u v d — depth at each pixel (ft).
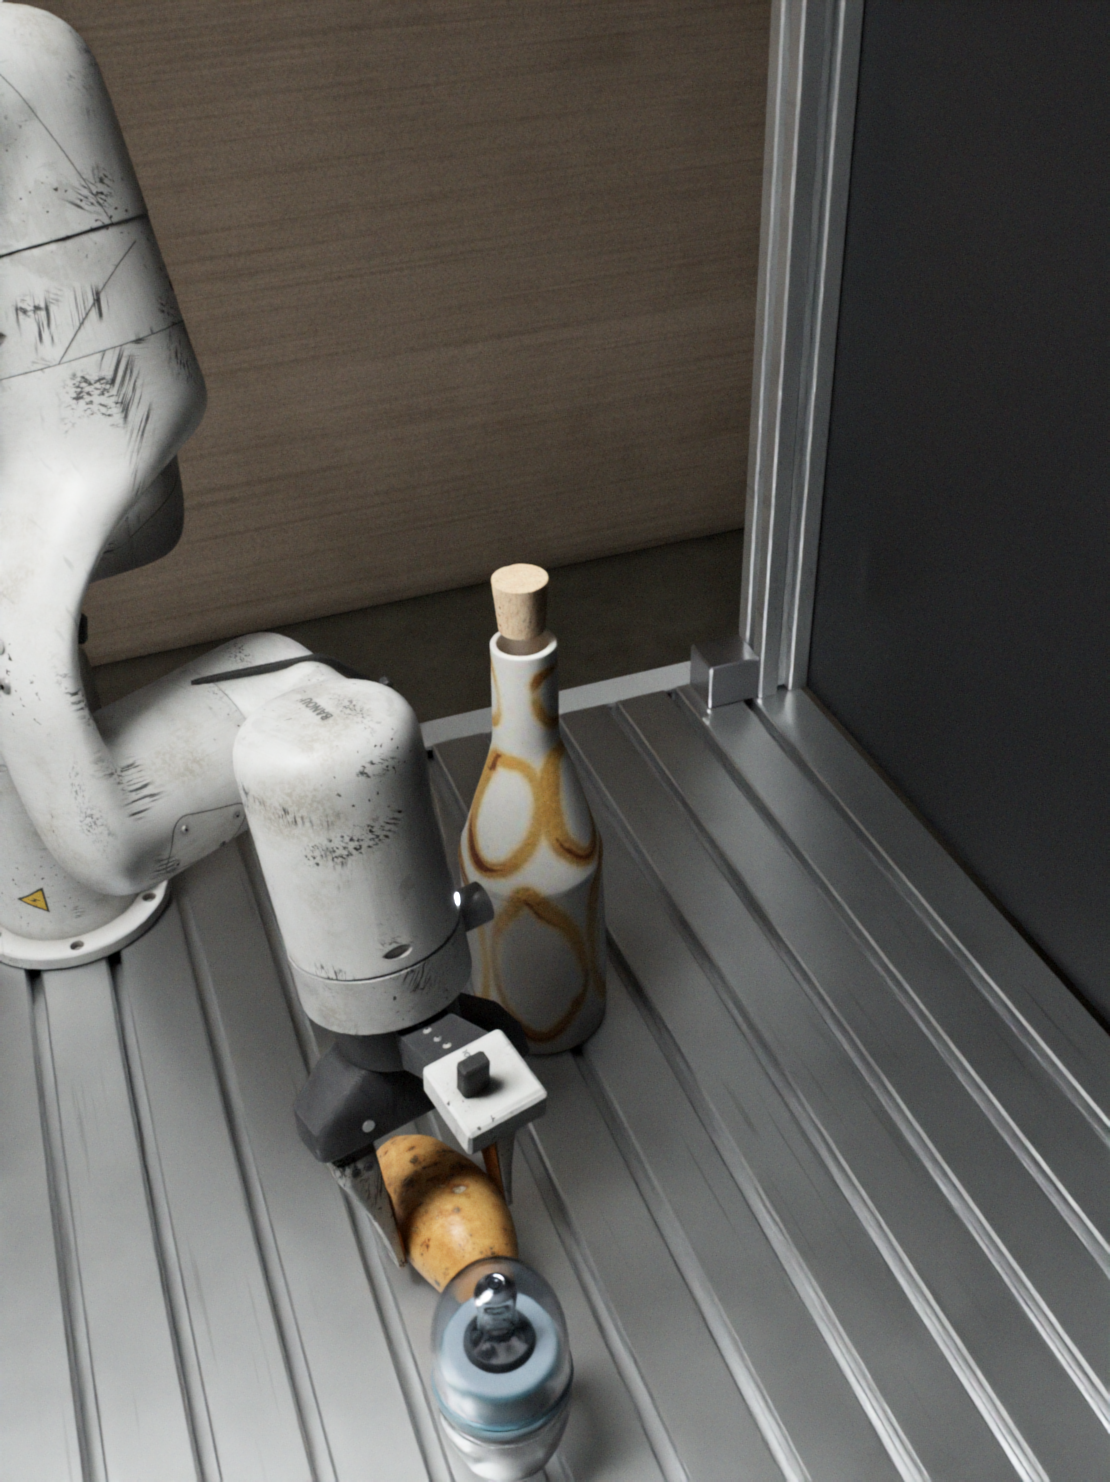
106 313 1.736
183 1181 2.479
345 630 8.457
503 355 8.054
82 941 2.910
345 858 1.836
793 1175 2.458
